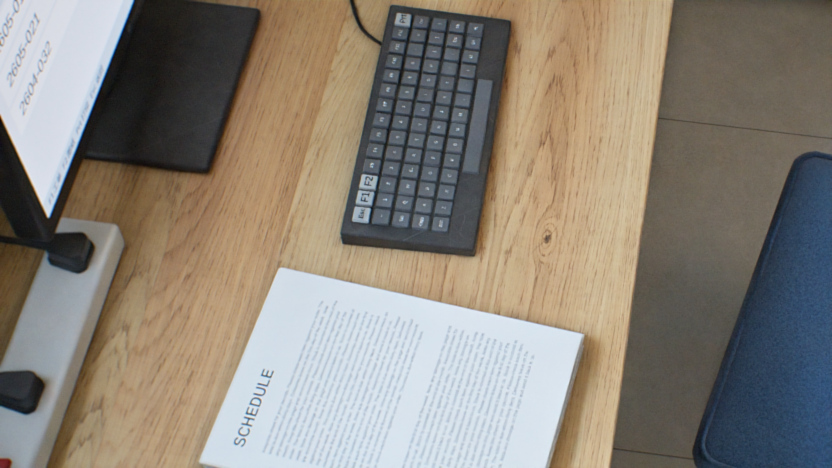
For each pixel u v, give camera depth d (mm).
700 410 2269
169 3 1703
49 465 1413
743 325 1826
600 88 1662
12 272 1525
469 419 1418
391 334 1465
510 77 1669
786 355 1784
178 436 1431
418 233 1537
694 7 2696
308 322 1471
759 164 2514
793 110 2575
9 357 1433
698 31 2667
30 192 1367
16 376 1394
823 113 2573
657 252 2418
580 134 1628
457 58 1656
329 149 1613
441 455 1398
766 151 2528
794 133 2549
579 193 1587
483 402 1428
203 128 1610
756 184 2492
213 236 1552
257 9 1701
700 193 2481
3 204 1382
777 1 2707
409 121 1610
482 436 1409
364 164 1572
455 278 1529
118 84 1640
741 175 2501
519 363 1450
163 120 1615
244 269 1531
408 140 1597
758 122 2561
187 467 1414
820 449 1723
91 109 1482
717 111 2572
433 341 1462
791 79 2612
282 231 1556
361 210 1541
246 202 1575
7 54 1282
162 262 1534
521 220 1568
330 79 1663
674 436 2245
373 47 1689
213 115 1620
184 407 1447
